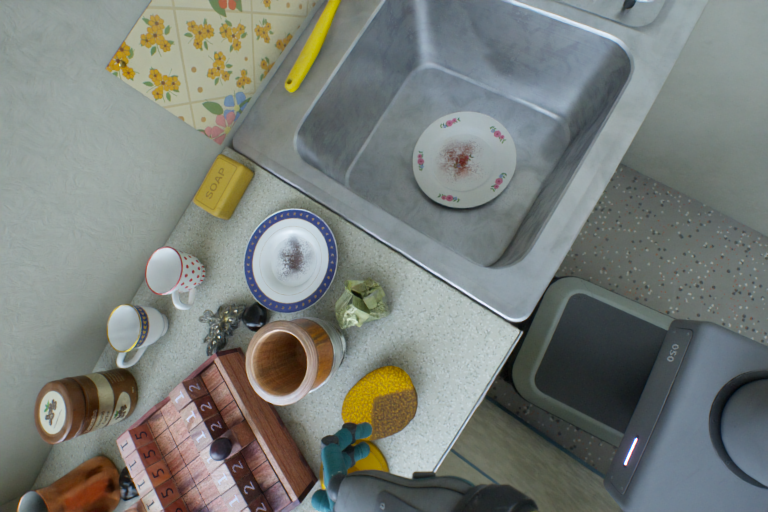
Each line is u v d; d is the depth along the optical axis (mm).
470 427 685
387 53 521
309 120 454
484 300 352
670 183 1074
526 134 545
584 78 442
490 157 546
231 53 393
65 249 344
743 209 967
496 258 523
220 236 439
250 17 387
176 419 359
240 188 427
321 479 346
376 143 603
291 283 397
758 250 1001
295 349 367
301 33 472
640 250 1082
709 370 371
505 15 428
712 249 1033
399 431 331
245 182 430
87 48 271
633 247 1089
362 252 391
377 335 371
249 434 331
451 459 495
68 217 331
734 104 703
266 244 404
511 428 867
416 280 371
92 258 377
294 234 404
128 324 418
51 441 344
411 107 600
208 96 398
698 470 357
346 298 338
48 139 281
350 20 454
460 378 344
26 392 380
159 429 362
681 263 1048
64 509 348
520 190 533
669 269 1053
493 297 352
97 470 399
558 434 1048
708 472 354
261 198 434
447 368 349
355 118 543
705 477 354
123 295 444
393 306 372
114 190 360
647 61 356
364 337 374
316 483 359
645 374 816
